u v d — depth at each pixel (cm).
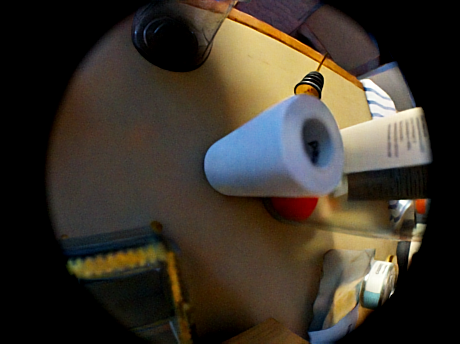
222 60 13.9
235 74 14.5
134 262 5.1
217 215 12.2
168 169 10.8
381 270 22.5
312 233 17.5
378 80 132.0
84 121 8.6
